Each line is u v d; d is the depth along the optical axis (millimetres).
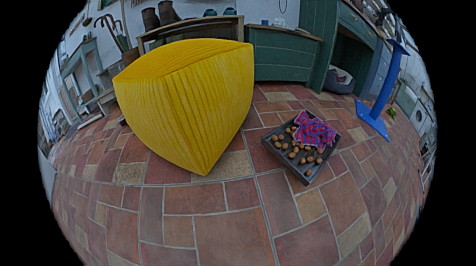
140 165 433
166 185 388
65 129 585
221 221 315
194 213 327
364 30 356
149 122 214
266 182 403
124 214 273
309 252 217
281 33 585
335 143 429
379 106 558
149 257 188
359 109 744
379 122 638
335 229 248
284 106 714
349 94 975
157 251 214
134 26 517
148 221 282
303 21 693
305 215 309
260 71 781
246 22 768
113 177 371
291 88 899
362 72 773
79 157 394
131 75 193
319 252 207
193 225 301
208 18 493
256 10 684
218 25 739
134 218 275
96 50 424
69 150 409
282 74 816
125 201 311
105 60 588
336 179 382
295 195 364
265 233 285
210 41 275
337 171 405
